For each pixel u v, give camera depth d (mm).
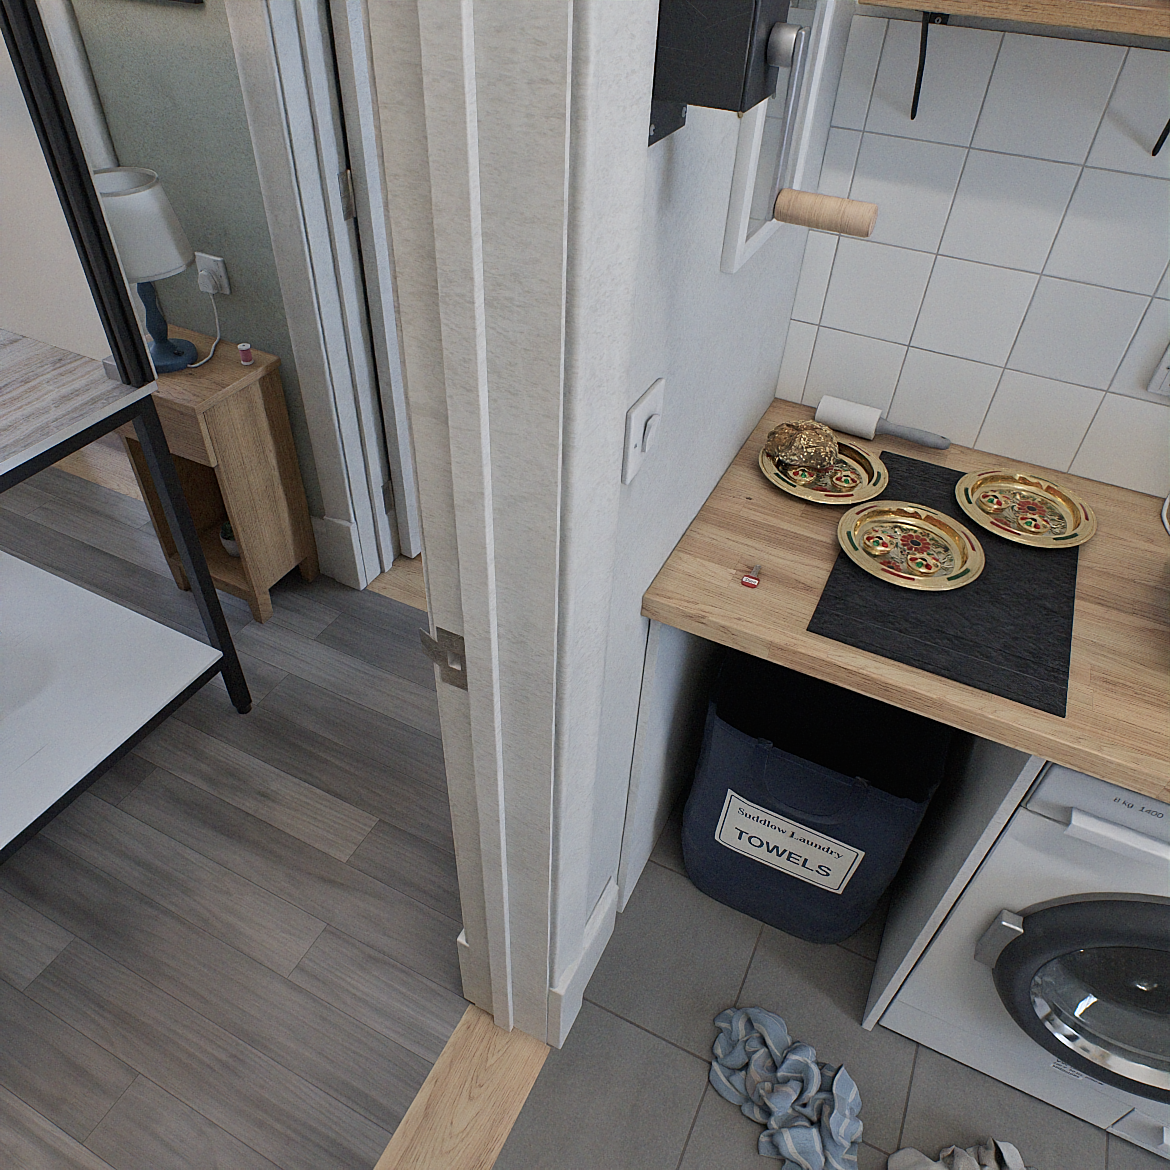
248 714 2123
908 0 979
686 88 640
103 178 1820
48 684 1874
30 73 1195
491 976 1455
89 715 1814
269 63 1611
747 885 1680
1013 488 1353
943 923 1347
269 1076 1512
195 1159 1413
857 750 1833
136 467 2180
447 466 793
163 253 1795
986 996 1402
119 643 1974
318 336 1975
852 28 1178
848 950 1723
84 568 2509
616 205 631
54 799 1662
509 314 664
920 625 1111
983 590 1168
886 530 1259
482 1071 1527
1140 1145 1458
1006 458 1432
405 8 559
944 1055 1578
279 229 1831
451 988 1639
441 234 633
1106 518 1312
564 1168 1423
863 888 1561
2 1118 1446
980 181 1217
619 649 1126
